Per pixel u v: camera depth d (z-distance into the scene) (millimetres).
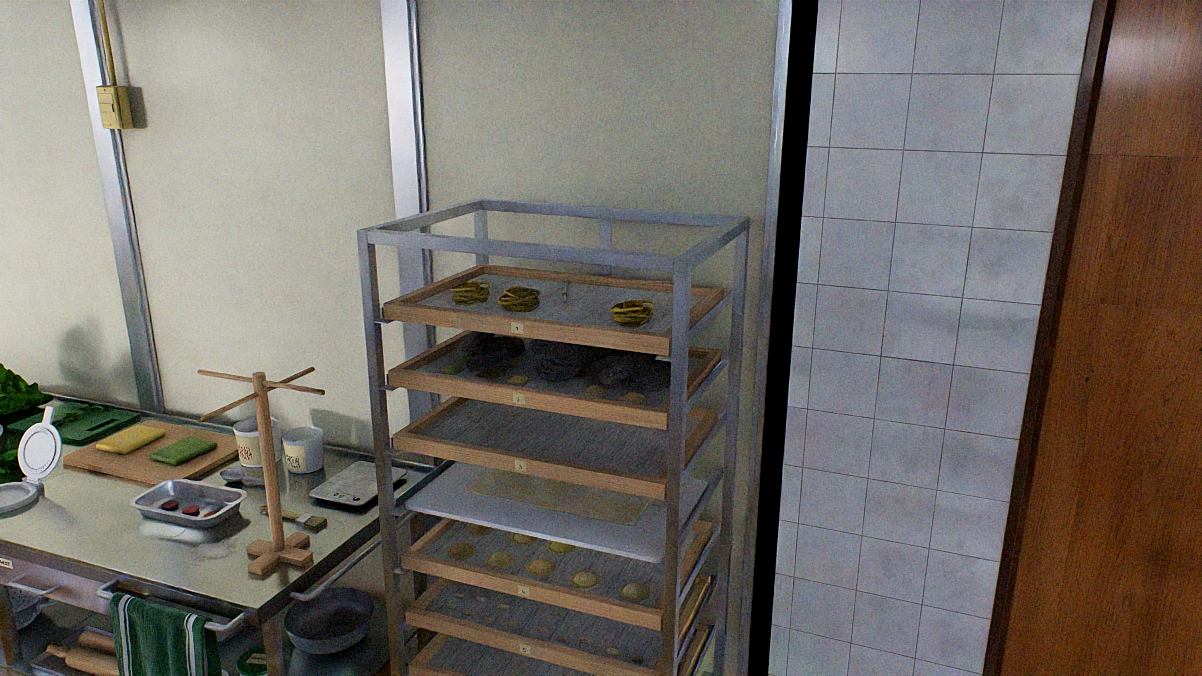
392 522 1905
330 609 2542
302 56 2290
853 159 1836
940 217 1806
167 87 2483
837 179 1859
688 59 1925
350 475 2371
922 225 1823
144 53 2479
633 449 1828
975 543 1970
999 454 1896
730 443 2042
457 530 2070
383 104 2241
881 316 1906
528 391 1692
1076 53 1640
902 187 1816
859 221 1867
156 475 2366
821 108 1831
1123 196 1724
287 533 2113
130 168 2621
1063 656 2026
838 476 2046
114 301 2806
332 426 2615
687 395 1713
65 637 2463
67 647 2358
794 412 2041
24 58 2651
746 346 2062
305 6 2245
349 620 2520
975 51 1699
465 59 2122
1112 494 1887
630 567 1923
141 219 2663
